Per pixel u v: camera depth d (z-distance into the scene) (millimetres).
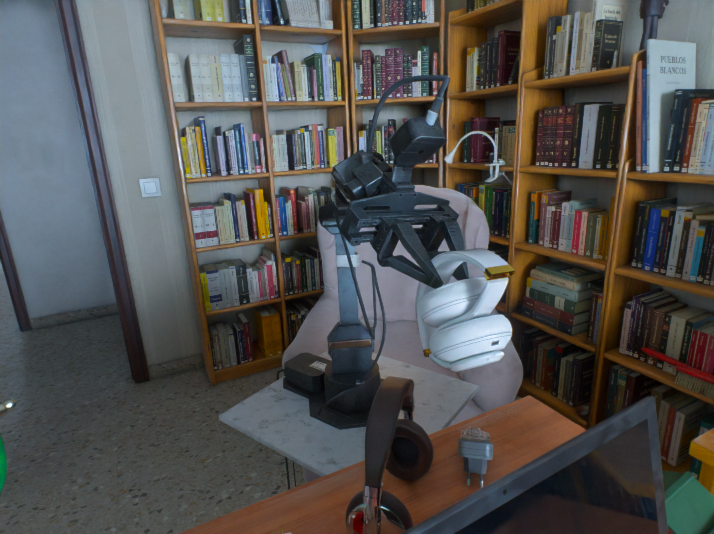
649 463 388
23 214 3059
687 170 1383
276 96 2180
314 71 2235
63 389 2408
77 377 2528
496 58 1990
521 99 1836
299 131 2275
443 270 460
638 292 1701
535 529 319
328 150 2380
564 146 1752
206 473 1749
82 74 2005
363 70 2305
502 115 2280
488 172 2435
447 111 2261
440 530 279
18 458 1883
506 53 1962
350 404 953
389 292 1928
